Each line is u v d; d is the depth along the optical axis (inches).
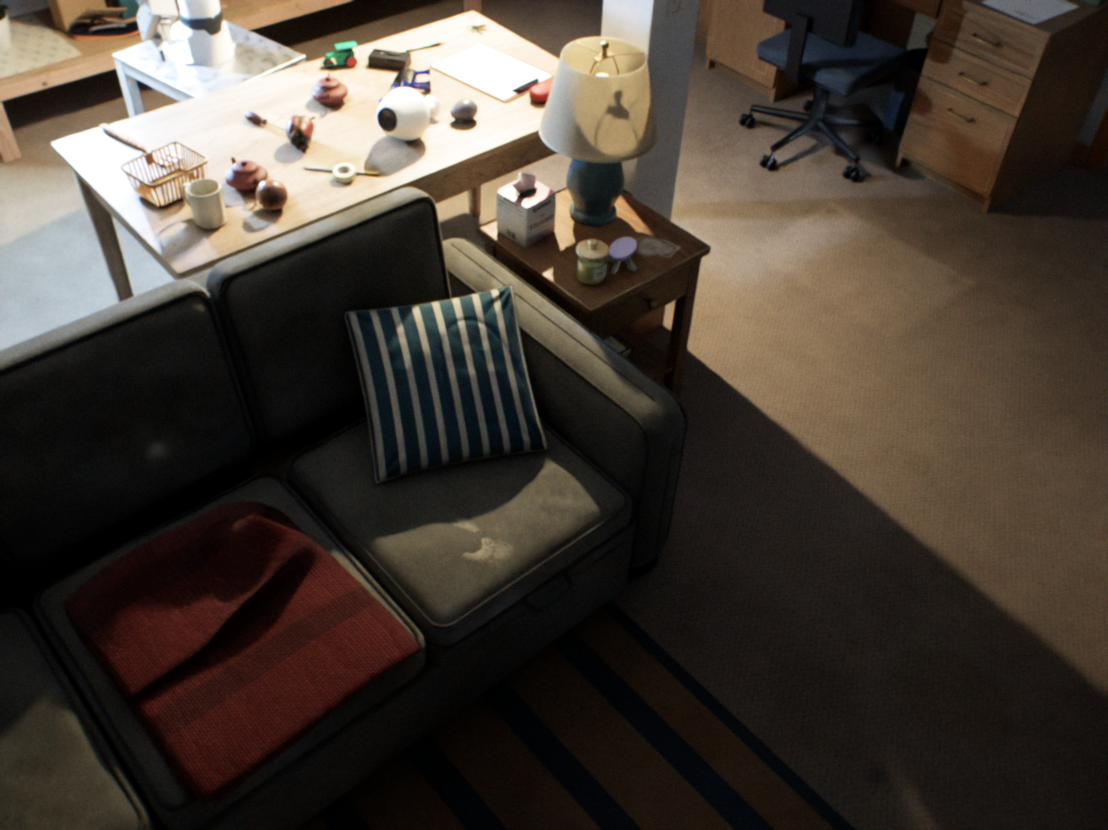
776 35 164.22
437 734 94.24
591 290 104.16
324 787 83.80
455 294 105.01
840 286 145.71
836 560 110.85
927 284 146.97
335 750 81.79
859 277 147.44
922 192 164.40
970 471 121.14
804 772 93.40
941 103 157.50
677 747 94.38
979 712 98.54
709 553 110.76
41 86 157.11
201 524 84.98
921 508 116.68
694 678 99.57
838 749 95.16
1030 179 166.15
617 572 99.69
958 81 153.83
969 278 148.45
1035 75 145.12
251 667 78.25
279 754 73.55
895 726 97.09
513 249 108.56
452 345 93.32
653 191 120.70
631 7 105.82
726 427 124.56
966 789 92.93
